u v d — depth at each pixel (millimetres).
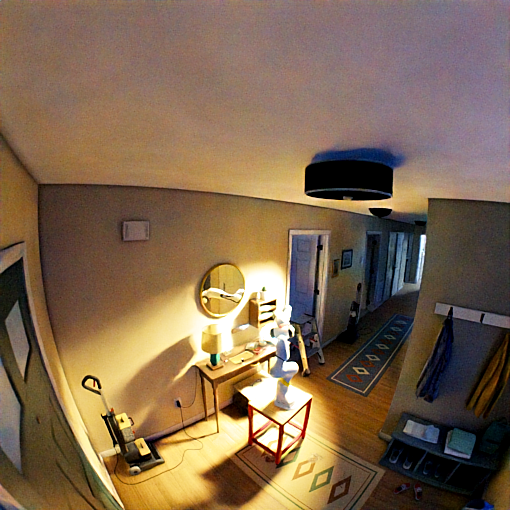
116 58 264
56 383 942
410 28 184
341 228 3876
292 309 4242
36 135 466
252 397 2330
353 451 1800
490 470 805
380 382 2888
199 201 2011
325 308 3834
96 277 1489
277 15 209
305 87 393
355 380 2989
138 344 1758
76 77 281
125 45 238
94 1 131
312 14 202
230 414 2388
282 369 1805
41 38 149
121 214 1568
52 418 625
